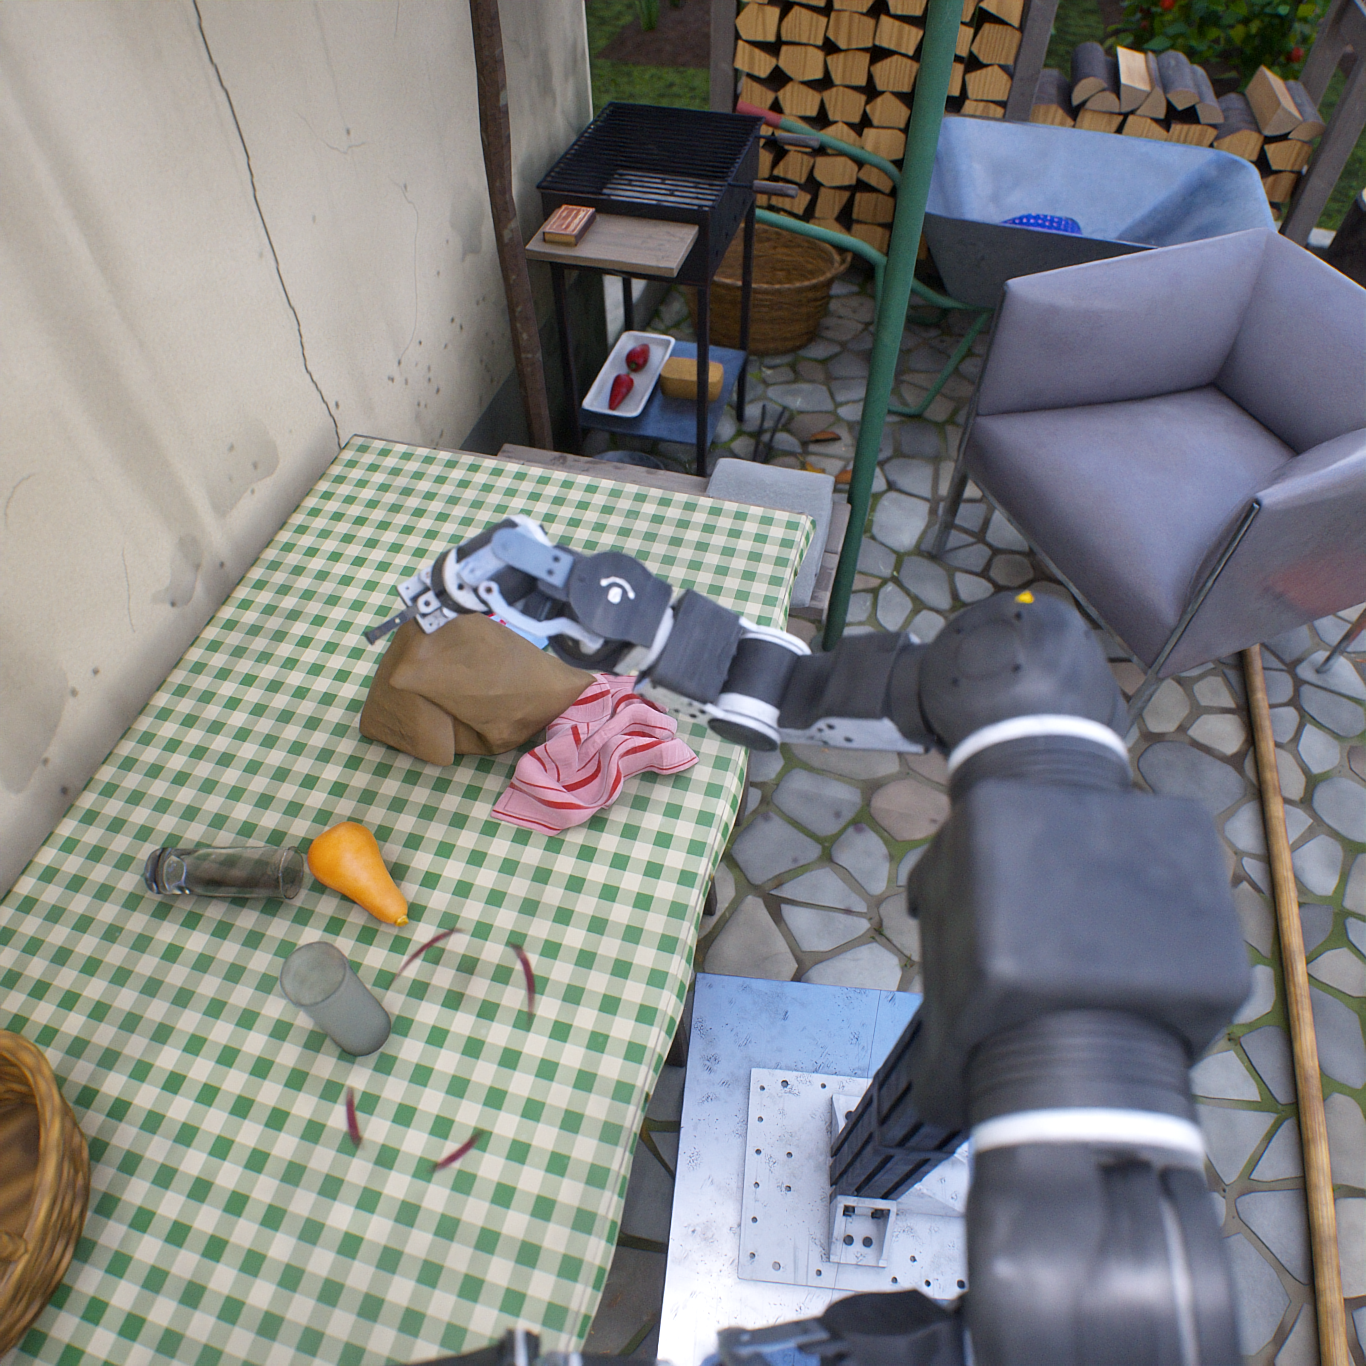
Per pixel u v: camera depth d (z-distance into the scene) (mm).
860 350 2831
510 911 918
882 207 2833
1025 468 1838
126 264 959
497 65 1371
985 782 436
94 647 1035
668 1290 949
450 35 1460
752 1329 486
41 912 914
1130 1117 363
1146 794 431
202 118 1010
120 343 976
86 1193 751
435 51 1430
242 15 1027
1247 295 1821
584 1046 837
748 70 2625
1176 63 2554
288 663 1112
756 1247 965
